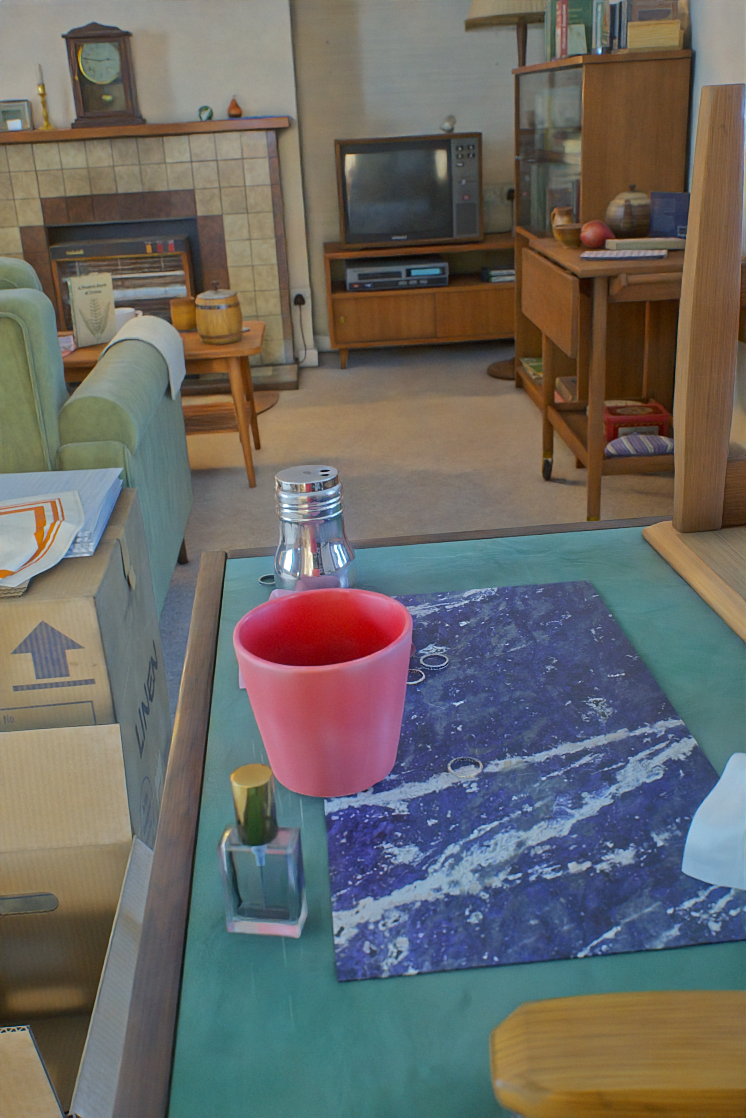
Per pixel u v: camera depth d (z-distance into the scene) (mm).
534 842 607
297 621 700
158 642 1925
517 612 879
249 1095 463
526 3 3927
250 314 4728
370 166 4541
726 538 955
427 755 694
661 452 2747
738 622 822
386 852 606
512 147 4944
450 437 3798
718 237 877
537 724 721
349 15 4703
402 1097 458
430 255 4975
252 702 648
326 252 4681
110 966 1123
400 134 4895
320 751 634
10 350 1881
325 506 878
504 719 729
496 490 3262
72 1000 1407
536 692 760
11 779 1301
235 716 754
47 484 1752
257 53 4467
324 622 705
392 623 679
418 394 4379
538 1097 404
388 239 4664
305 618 702
